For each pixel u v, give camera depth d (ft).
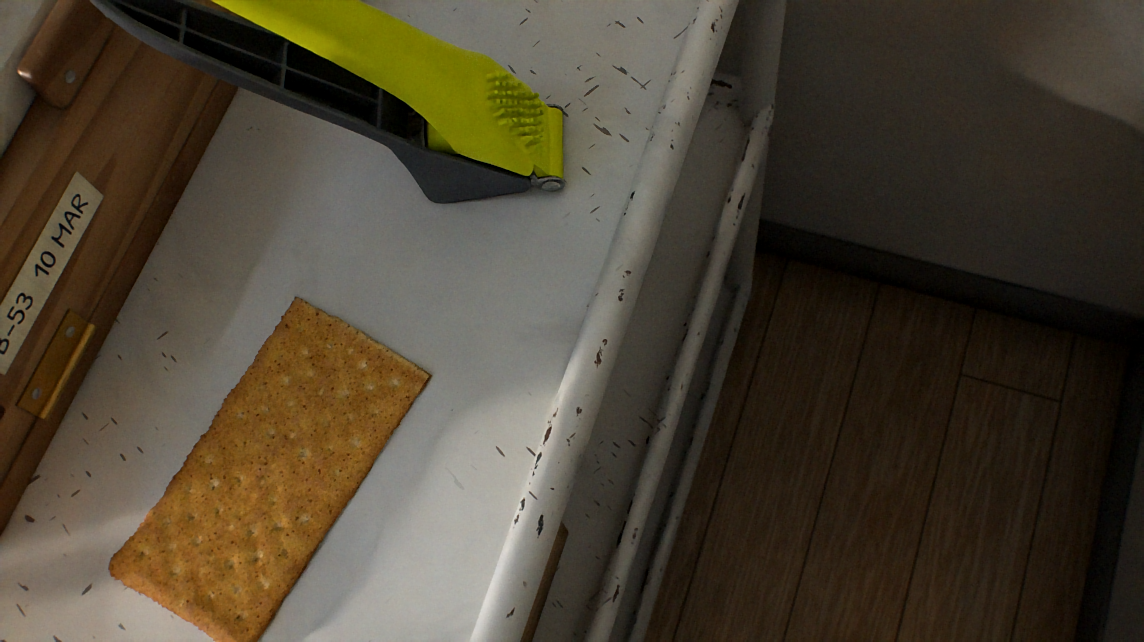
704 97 1.518
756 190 2.979
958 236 3.609
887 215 3.636
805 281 4.123
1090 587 3.579
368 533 1.350
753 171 2.555
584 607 2.322
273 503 1.361
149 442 1.421
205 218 1.526
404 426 1.392
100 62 1.304
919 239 3.714
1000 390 3.906
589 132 1.508
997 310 3.978
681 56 1.452
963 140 3.106
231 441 1.394
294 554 1.336
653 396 2.463
